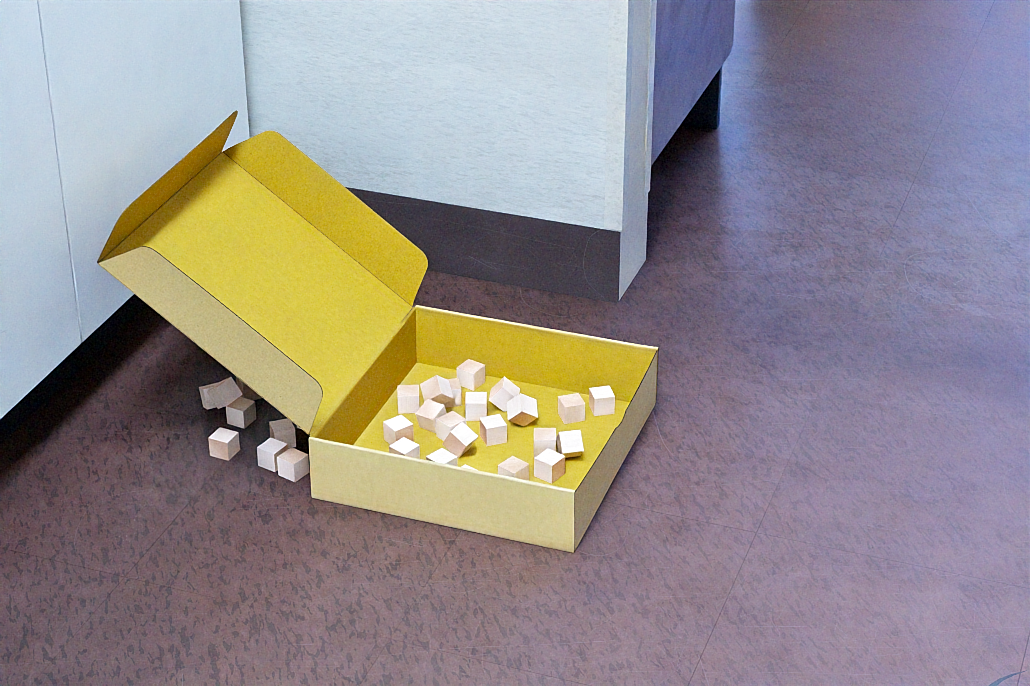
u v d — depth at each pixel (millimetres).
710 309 2667
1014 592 2154
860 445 2393
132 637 2093
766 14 3546
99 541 2235
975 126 3150
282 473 2337
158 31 2439
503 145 2633
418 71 2623
